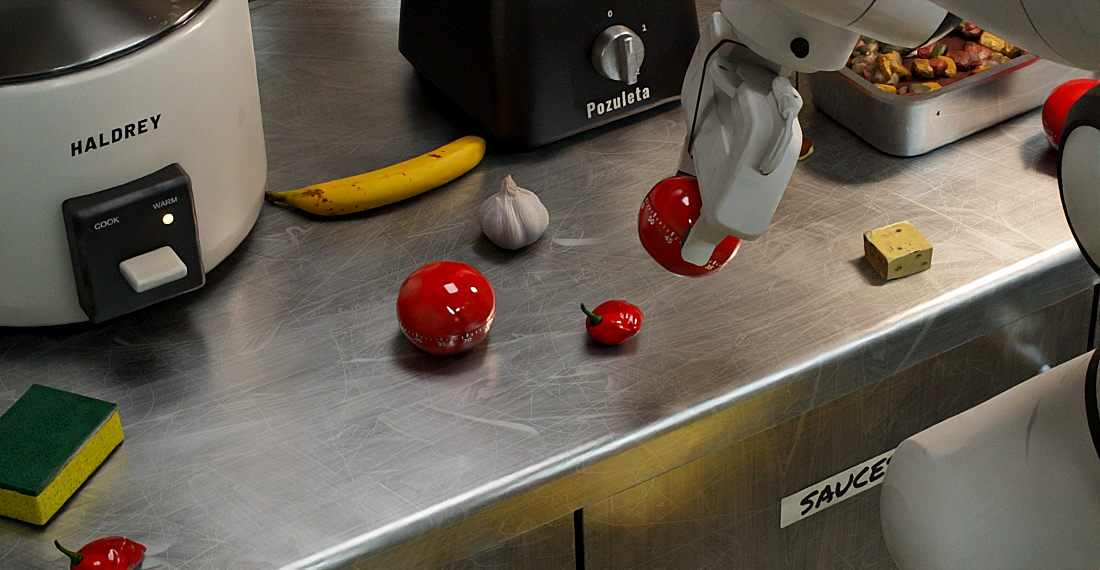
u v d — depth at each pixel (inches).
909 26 51.83
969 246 67.16
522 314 65.23
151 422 61.83
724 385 62.27
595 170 71.19
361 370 63.39
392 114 74.35
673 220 58.50
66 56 60.53
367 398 62.37
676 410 61.53
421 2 73.61
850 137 72.24
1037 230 67.70
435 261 67.52
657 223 58.74
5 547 57.84
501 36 69.75
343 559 57.44
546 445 60.48
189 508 58.89
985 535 47.00
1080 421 45.13
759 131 54.68
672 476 62.65
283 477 59.78
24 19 61.77
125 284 63.21
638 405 61.70
